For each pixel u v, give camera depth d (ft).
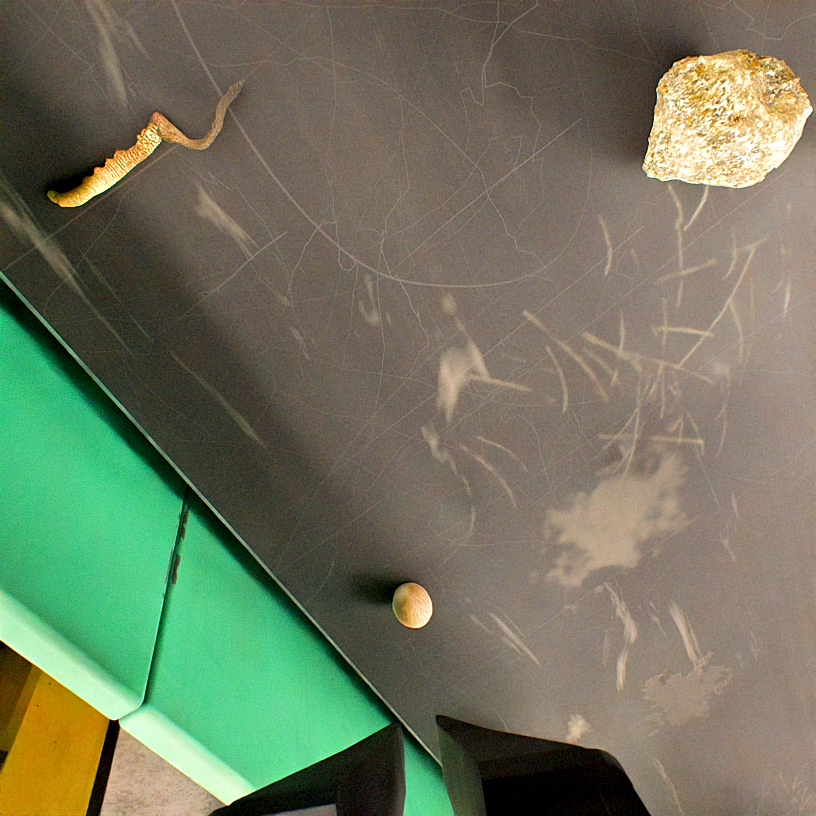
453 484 0.986
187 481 0.897
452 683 1.207
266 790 0.414
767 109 0.713
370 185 0.749
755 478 1.132
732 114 0.714
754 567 1.248
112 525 0.722
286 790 0.405
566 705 1.321
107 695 0.596
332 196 0.745
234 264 0.756
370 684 1.182
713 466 1.095
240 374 0.822
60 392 0.767
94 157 0.672
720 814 1.695
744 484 1.133
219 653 0.796
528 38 0.714
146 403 0.811
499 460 0.984
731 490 1.133
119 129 0.666
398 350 0.857
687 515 1.137
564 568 1.130
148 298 0.751
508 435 0.966
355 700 1.159
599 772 0.384
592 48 0.735
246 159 0.706
